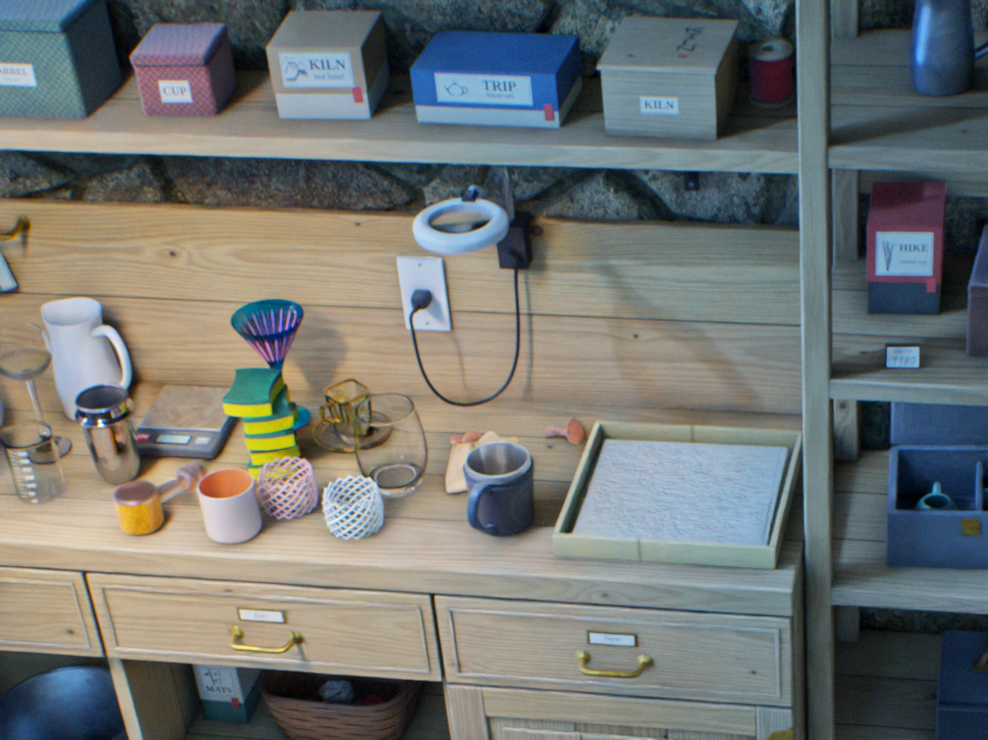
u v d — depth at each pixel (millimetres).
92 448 3207
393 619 3121
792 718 3105
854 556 3121
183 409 3360
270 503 3196
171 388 3411
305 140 2940
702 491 3129
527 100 2903
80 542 3145
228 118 3001
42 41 2957
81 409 3164
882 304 2970
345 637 3158
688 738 3170
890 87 2772
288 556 3090
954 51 2704
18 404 3451
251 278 3324
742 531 3047
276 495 3130
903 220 2905
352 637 3156
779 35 2976
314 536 3125
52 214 3315
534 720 3201
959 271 3060
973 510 3172
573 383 3340
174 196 3307
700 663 3072
